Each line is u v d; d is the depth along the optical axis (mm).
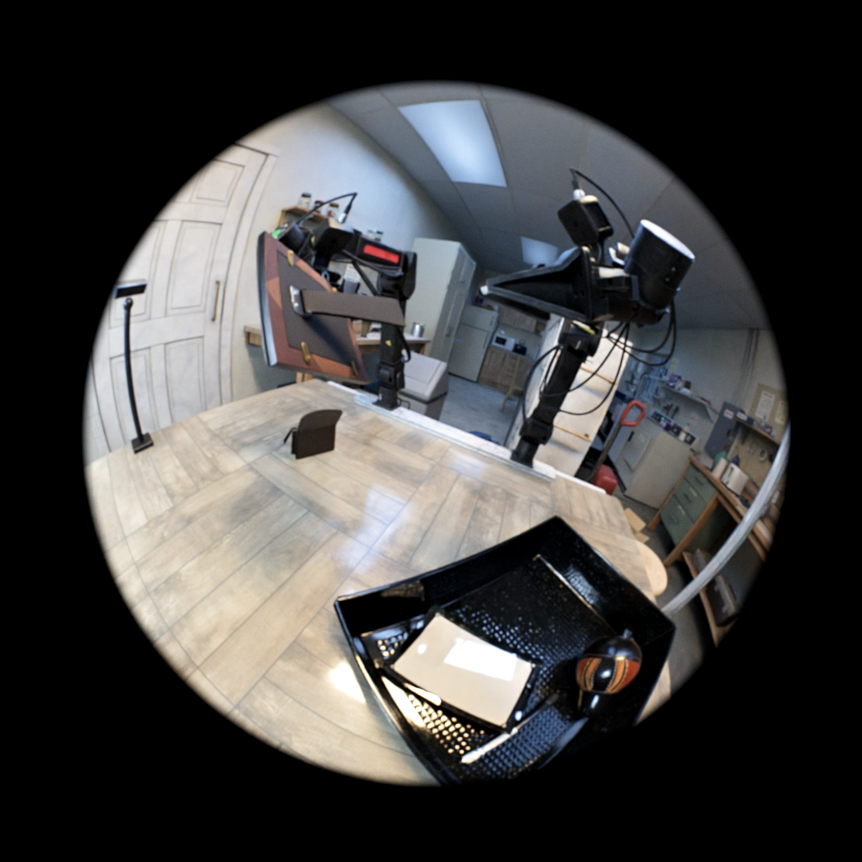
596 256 165
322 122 582
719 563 169
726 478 1019
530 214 1920
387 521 401
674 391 2541
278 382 1653
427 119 730
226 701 74
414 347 2174
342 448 553
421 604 257
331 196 1161
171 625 106
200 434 414
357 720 122
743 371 1208
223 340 1064
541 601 311
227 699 77
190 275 672
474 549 392
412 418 759
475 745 109
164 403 813
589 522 528
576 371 482
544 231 2209
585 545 344
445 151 1136
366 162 1151
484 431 3044
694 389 2233
